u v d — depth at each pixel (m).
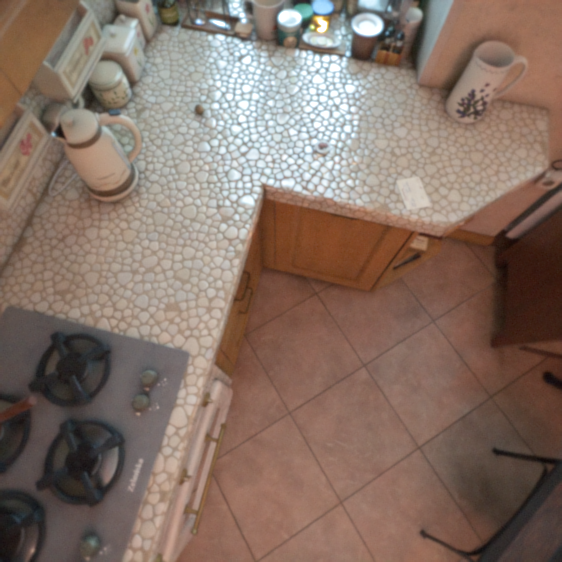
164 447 0.907
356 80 1.291
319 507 1.650
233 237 1.092
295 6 1.340
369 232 1.343
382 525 1.625
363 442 1.736
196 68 1.311
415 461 1.708
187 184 1.155
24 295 1.039
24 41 0.565
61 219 1.116
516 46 1.095
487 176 1.158
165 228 1.104
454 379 1.827
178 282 1.048
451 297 1.966
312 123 1.230
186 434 0.920
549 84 1.173
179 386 0.948
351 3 1.384
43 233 1.102
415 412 1.778
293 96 1.269
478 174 1.159
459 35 1.106
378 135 1.212
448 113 1.230
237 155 1.188
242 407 1.790
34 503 0.854
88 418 0.923
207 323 1.009
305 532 1.619
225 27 1.367
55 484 0.873
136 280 1.050
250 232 1.111
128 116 1.245
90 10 1.033
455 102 1.187
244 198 1.136
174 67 1.314
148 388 0.946
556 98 1.209
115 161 1.021
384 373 1.839
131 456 0.894
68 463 0.869
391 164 1.175
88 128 0.926
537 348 1.693
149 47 1.346
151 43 1.353
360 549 1.597
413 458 1.712
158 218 1.115
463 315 1.933
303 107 1.253
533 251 1.700
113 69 1.184
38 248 1.085
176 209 1.125
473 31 1.087
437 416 1.772
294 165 1.175
